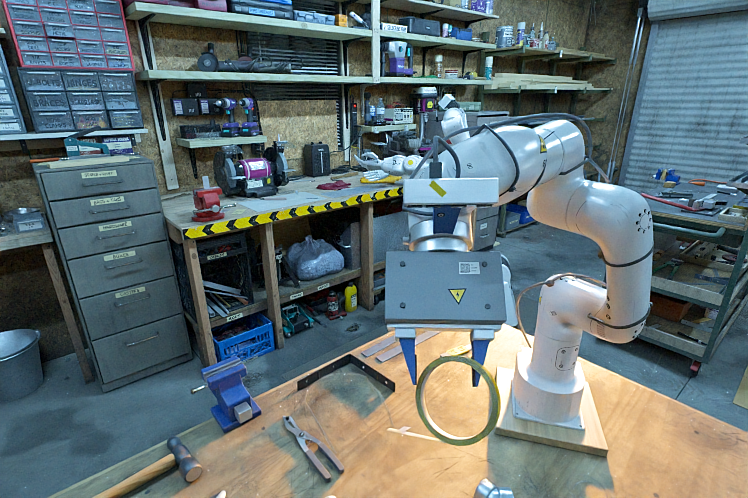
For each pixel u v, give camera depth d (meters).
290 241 3.076
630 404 0.847
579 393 0.756
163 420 1.895
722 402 1.974
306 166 3.019
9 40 1.883
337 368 0.965
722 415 1.894
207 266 2.391
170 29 2.281
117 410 1.959
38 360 2.108
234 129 2.468
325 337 2.542
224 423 0.789
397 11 3.240
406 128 3.361
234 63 2.355
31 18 1.801
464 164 0.437
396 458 0.725
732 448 0.739
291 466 0.711
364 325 2.672
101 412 1.947
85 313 1.898
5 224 1.908
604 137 5.344
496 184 0.379
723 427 0.786
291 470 0.704
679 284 2.047
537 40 3.950
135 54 2.208
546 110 5.007
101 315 1.944
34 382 2.089
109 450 1.735
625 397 0.867
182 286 2.176
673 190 2.483
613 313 0.608
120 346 2.039
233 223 1.989
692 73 4.490
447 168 0.436
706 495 0.653
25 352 2.008
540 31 4.184
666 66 4.650
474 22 3.703
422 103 3.298
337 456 0.730
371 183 2.769
